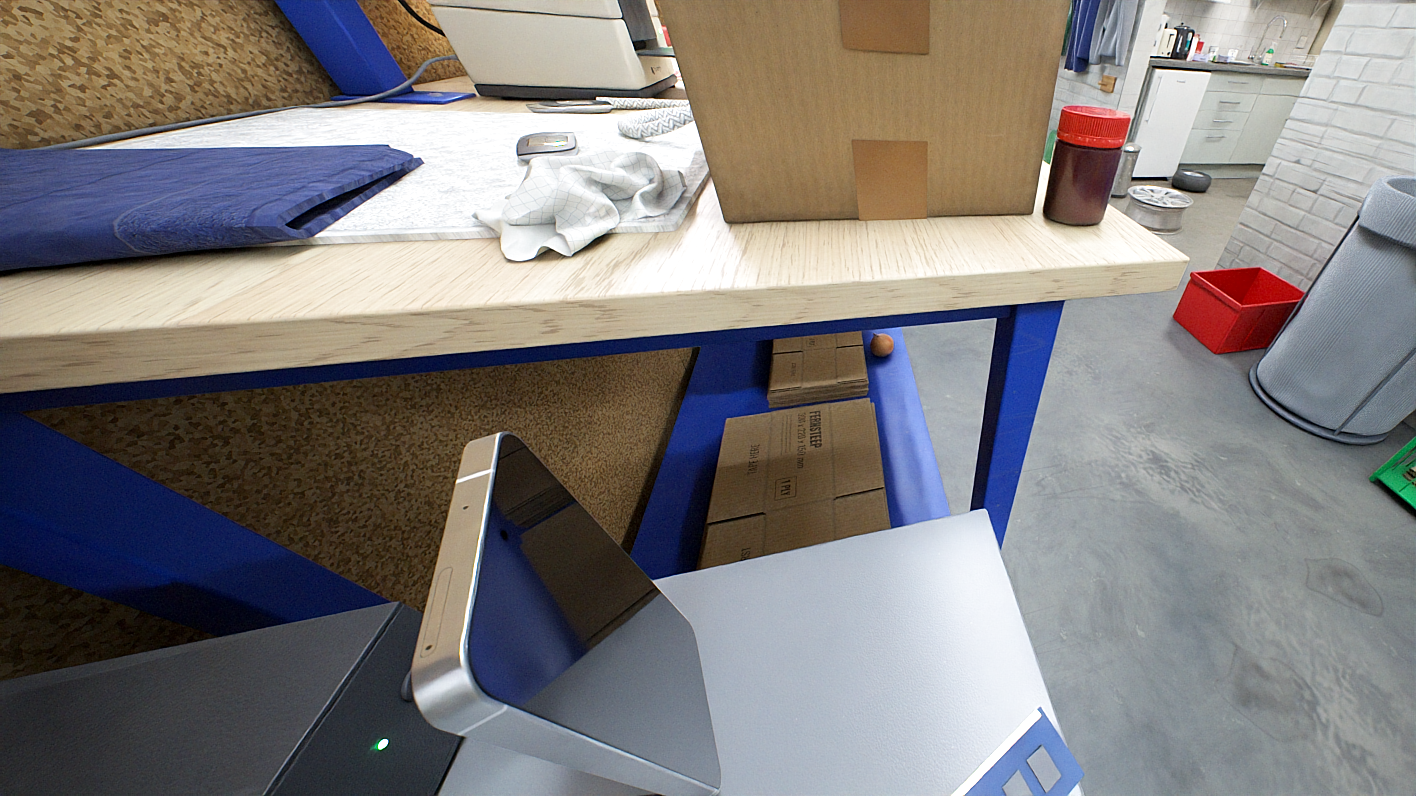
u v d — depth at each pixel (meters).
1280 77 3.602
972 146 0.276
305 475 0.388
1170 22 3.617
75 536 0.232
